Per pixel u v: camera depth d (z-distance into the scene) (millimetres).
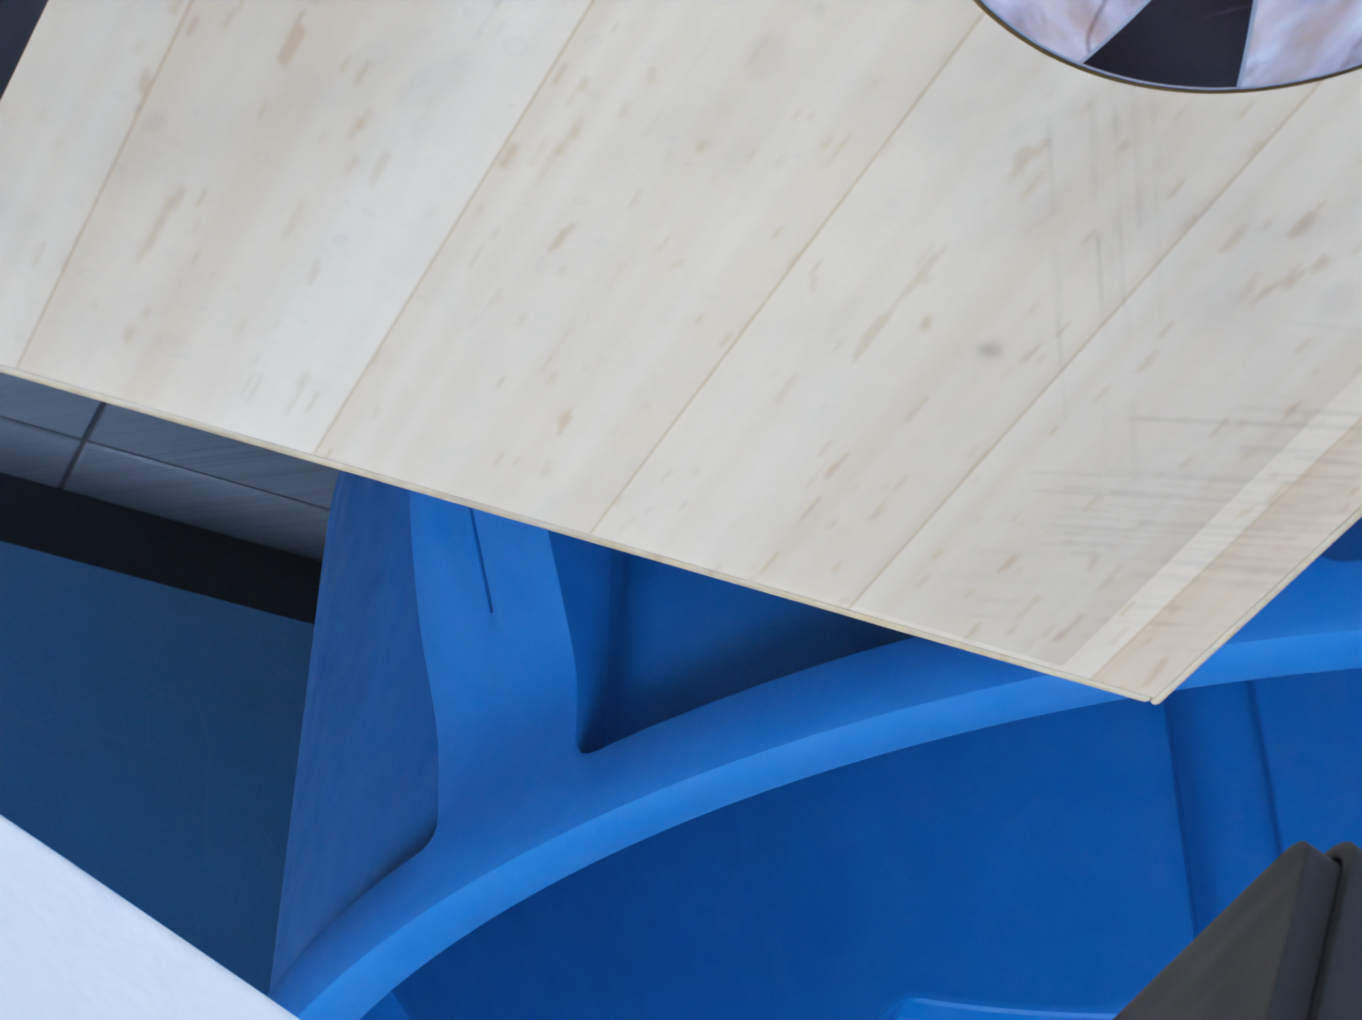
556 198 382
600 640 686
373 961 690
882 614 453
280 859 1642
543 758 664
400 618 779
